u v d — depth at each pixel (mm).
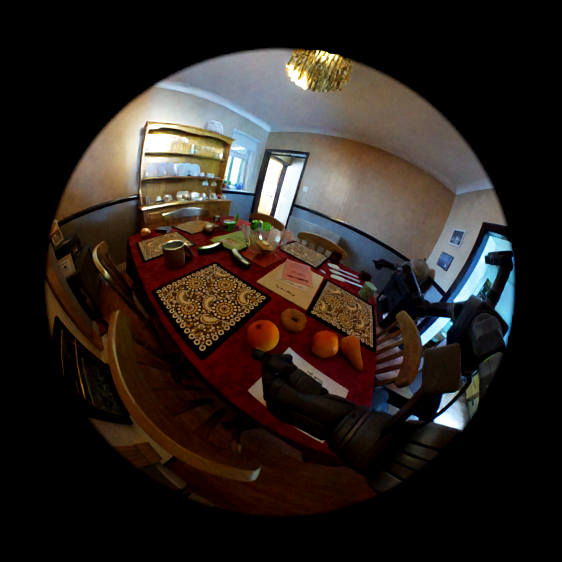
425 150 579
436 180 854
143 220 969
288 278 628
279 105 937
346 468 313
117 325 167
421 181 1040
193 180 1466
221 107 864
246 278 561
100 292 770
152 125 413
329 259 1007
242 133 1457
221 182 1780
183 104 488
